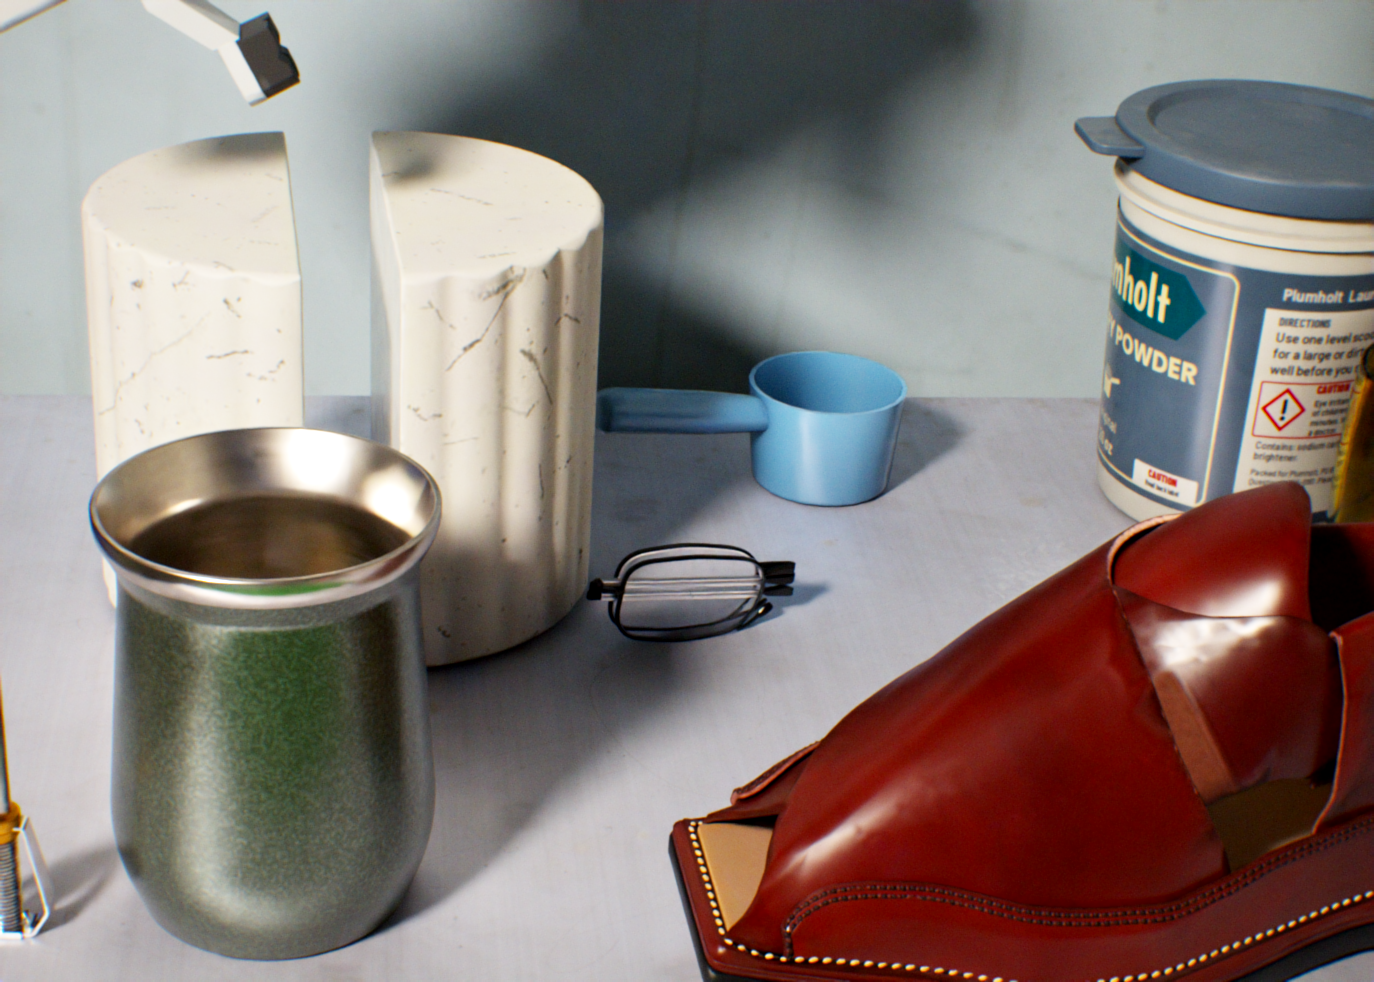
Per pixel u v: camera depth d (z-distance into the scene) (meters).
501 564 0.677
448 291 0.630
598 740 0.654
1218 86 0.800
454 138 0.730
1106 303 0.931
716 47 0.865
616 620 0.693
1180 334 0.754
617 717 0.666
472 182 0.694
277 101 0.853
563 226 0.665
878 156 0.892
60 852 0.593
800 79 0.874
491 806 0.622
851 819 0.537
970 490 0.811
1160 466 0.777
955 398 0.881
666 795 0.632
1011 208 0.908
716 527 0.775
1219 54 0.890
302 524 0.579
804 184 0.893
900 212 0.903
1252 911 0.556
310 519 0.578
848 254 0.908
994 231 0.911
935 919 0.535
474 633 0.680
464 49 0.853
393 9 0.844
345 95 0.855
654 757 0.648
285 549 0.582
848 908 0.531
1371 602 0.602
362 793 0.542
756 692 0.683
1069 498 0.810
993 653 0.552
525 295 0.644
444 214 0.668
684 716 0.668
